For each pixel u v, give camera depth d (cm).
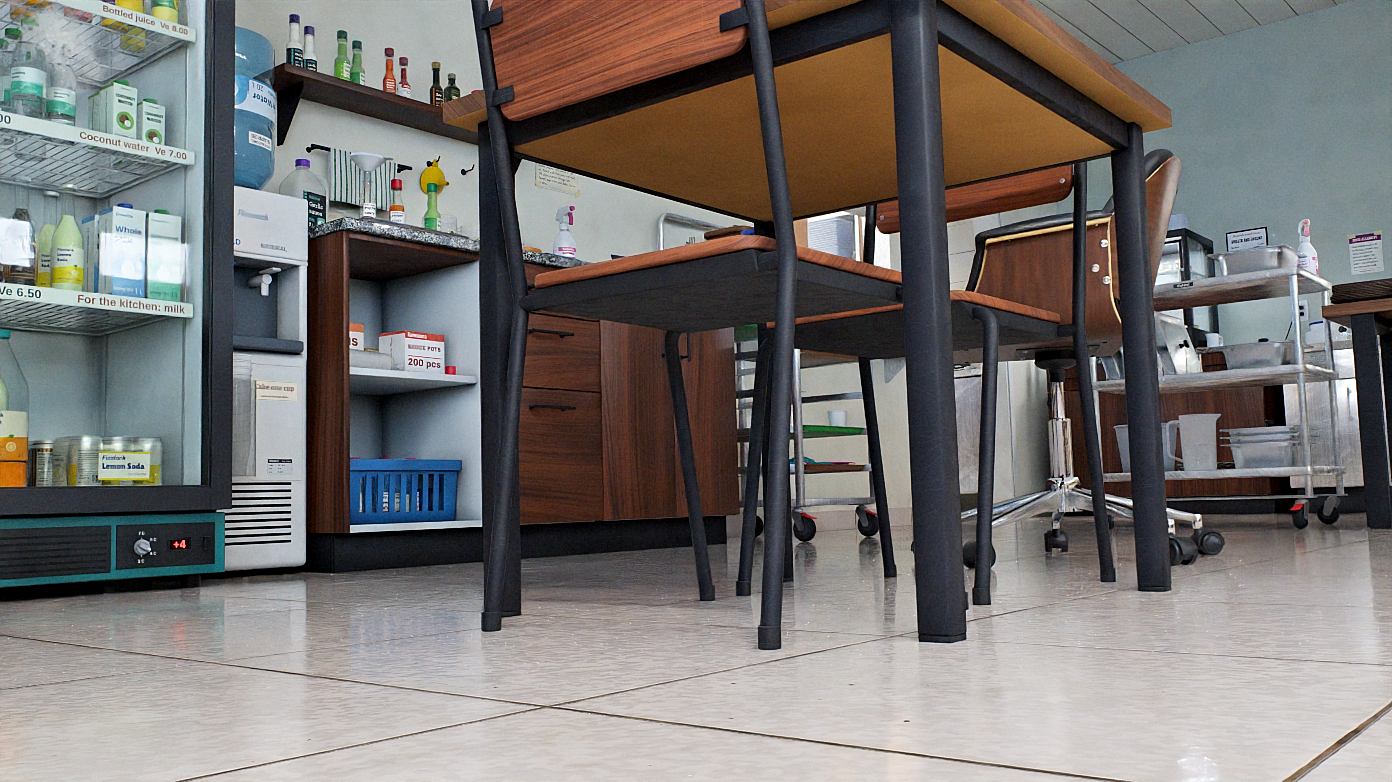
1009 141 179.6
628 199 460.0
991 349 173.2
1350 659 105.0
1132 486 181.3
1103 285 245.4
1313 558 245.9
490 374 171.1
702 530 184.2
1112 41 720.0
